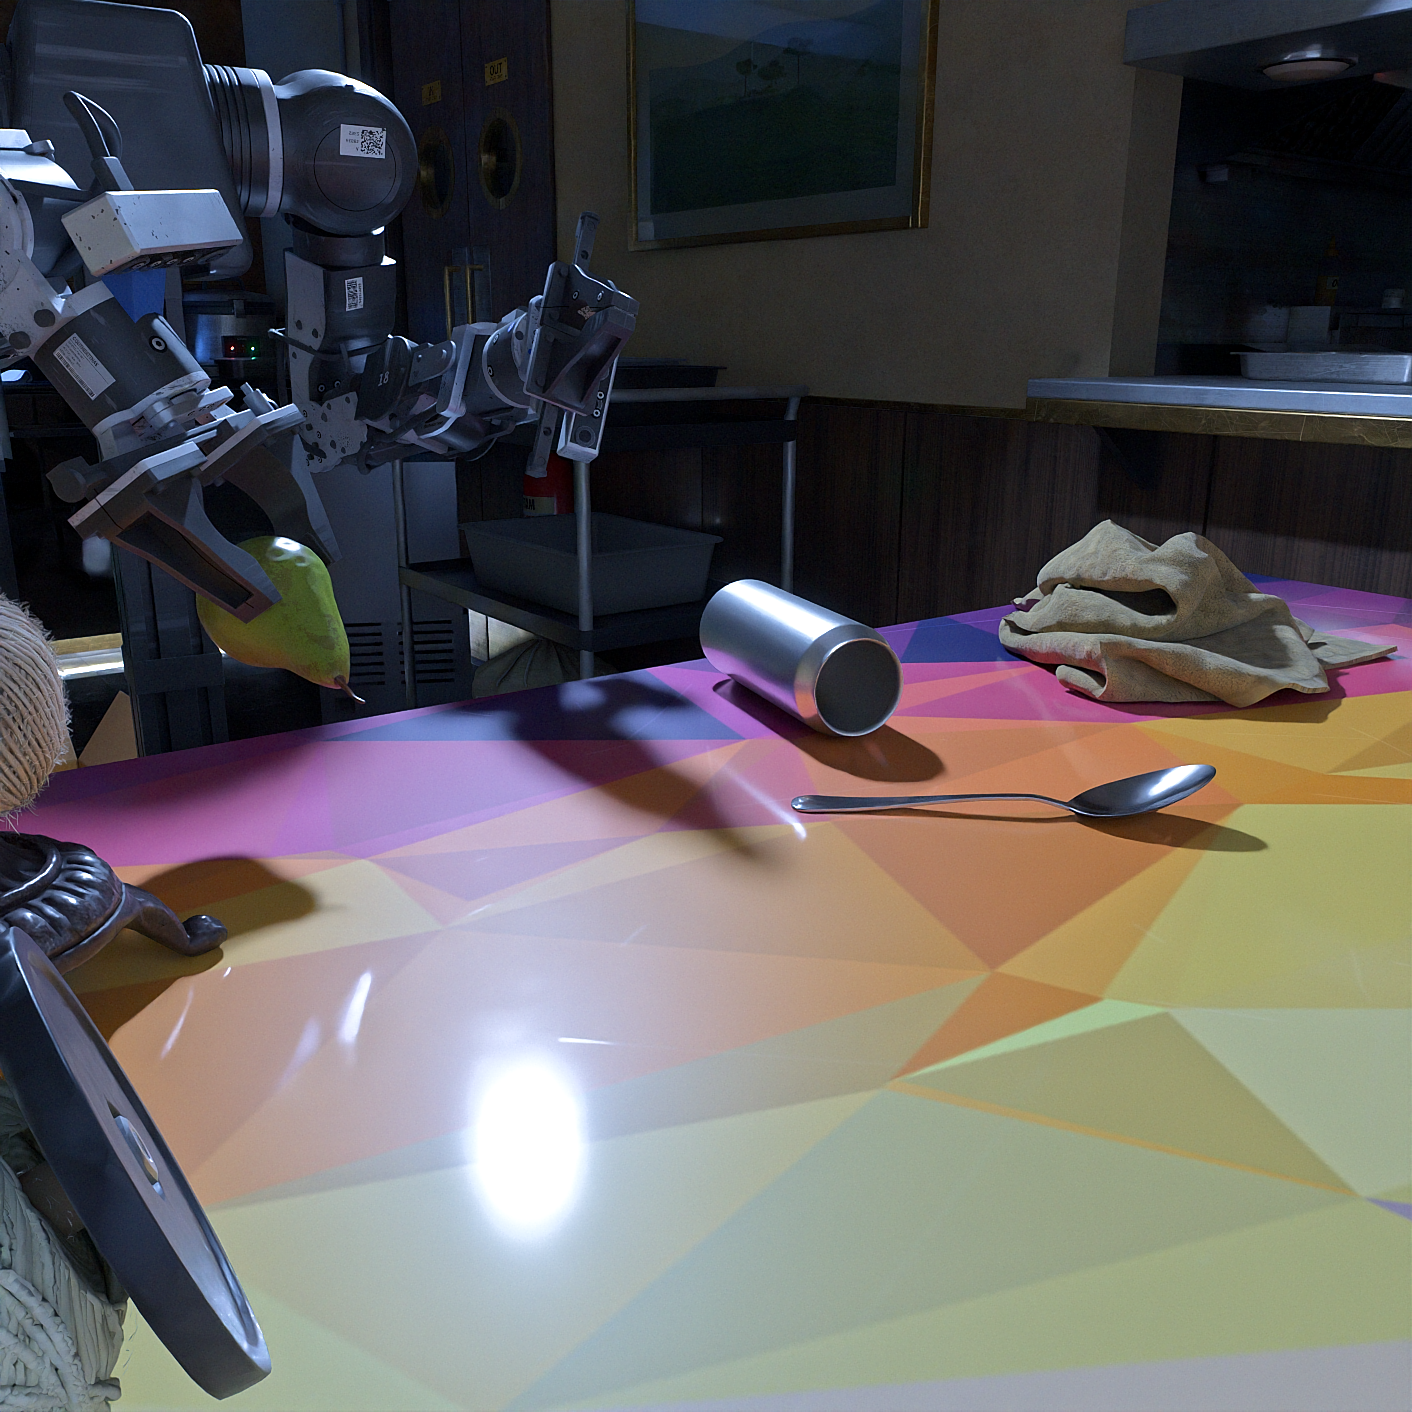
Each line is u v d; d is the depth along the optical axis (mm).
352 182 922
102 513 525
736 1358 290
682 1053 413
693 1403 278
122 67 822
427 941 487
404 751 707
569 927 499
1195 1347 294
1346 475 1753
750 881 542
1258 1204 342
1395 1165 359
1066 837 592
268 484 631
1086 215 2031
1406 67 1903
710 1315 303
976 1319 302
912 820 611
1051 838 590
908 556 2454
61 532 4141
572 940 489
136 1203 206
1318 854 574
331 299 974
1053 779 669
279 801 631
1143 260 2034
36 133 807
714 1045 417
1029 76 2074
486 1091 391
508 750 710
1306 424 1596
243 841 581
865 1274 316
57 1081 209
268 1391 280
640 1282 313
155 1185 257
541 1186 348
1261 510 1861
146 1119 291
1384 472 1712
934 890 534
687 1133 371
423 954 477
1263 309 3894
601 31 3001
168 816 611
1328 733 749
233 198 876
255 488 632
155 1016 433
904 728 753
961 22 2165
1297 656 843
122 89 825
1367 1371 287
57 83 806
